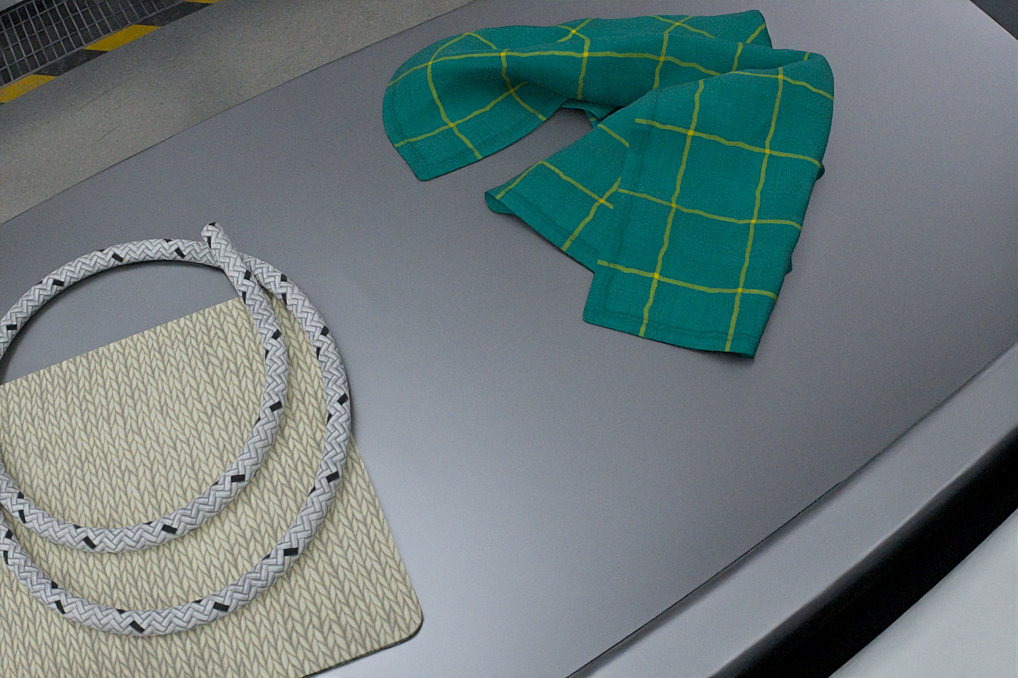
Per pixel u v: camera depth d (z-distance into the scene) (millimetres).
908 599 298
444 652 359
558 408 415
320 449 399
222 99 1708
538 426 410
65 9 1986
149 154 494
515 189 467
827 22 554
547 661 357
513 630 363
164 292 446
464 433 408
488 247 460
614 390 419
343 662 354
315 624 360
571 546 382
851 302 444
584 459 402
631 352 430
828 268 455
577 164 472
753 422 411
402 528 386
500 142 494
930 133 506
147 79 1742
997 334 435
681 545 382
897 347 431
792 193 453
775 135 464
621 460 402
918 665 113
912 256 460
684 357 428
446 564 378
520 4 556
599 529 386
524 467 400
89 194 479
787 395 418
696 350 430
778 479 397
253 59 1764
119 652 351
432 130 498
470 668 355
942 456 169
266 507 385
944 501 166
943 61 540
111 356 422
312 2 1853
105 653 350
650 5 557
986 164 495
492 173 485
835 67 532
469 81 494
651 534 384
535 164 477
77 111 1701
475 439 407
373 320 438
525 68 477
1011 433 172
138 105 1705
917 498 164
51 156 1641
